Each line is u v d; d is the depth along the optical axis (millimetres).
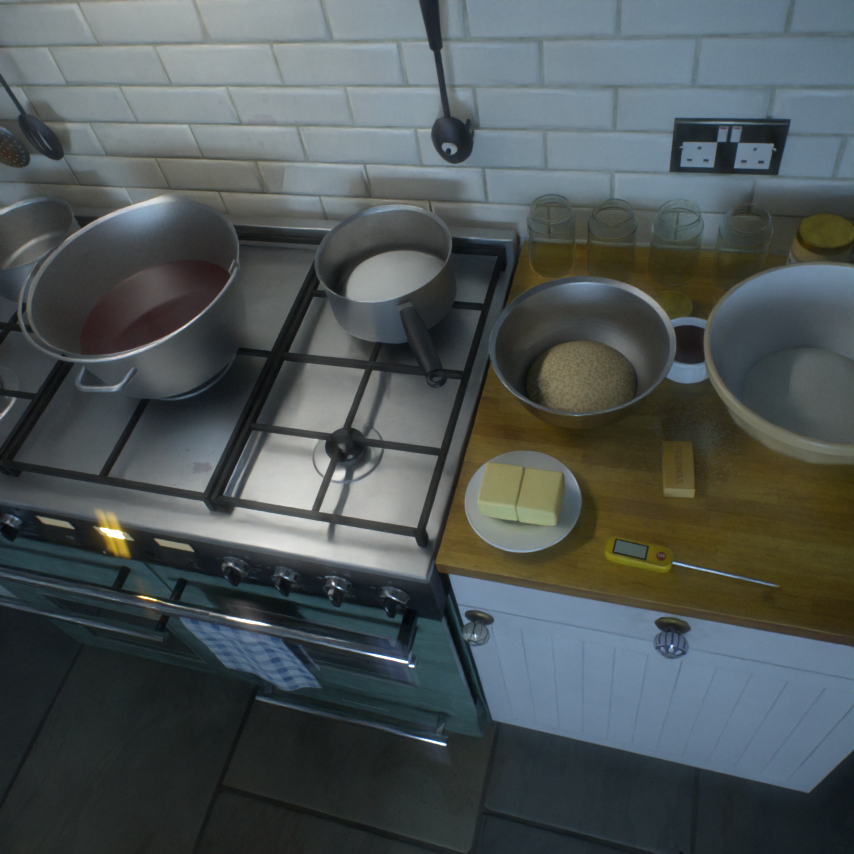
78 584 1236
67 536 1261
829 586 915
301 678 1358
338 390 1222
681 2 969
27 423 1234
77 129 1405
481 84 1133
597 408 1066
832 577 920
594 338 1152
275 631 1138
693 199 1189
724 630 996
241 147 1339
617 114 1114
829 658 981
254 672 1392
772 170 1109
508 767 1709
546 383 1099
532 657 1261
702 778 1637
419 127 1220
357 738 1797
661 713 1315
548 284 1118
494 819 1655
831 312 1052
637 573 961
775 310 1061
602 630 1098
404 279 1219
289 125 1282
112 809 1793
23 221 1466
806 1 932
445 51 1102
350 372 1240
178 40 1203
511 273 1311
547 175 1224
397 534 1058
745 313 1047
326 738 1808
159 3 1161
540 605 1084
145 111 1331
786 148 1085
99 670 1999
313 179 1355
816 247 1091
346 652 1111
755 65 1006
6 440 1220
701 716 1276
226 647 1333
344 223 1245
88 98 1341
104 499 1172
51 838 1778
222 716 1878
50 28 1246
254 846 1700
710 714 1257
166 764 1833
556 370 1103
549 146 1182
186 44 1209
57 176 1519
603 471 1052
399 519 1071
